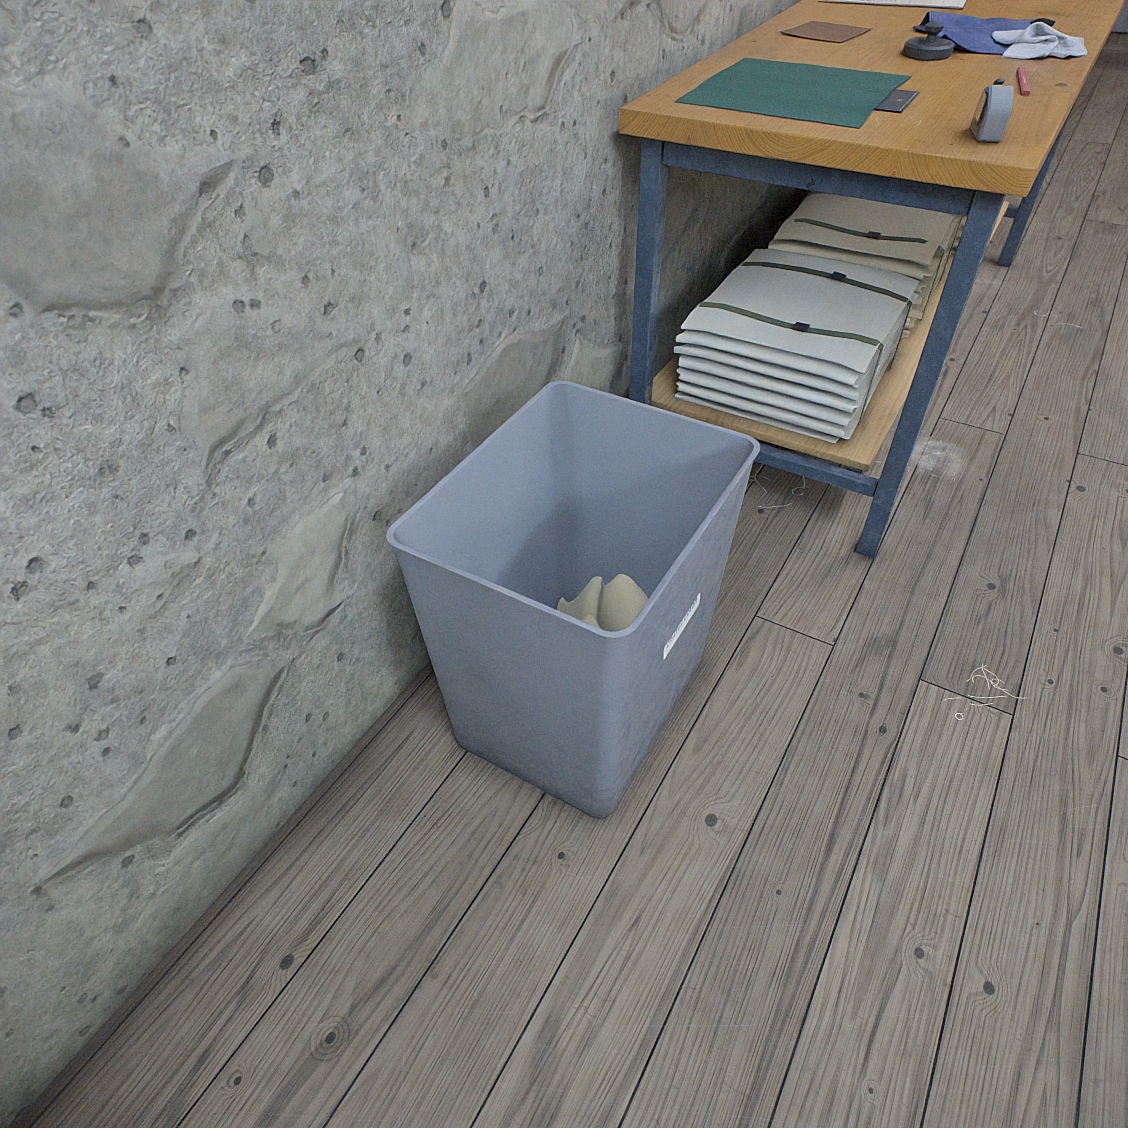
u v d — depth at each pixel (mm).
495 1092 1053
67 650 862
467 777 1378
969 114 1330
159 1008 1133
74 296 741
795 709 1467
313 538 1138
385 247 1063
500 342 1384
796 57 1605
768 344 1649
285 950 1183
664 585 1002
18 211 680
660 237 1565
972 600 1652
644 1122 1028
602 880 1247
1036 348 2348
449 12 1021
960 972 1149
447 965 1163
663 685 1285
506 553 1379
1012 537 1784
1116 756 1392
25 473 758
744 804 1335
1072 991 1132
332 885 1249
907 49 1578
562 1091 1053
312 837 1306
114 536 862
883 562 1734
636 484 1385
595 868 1261
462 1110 1040
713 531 1157
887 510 1651
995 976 1145
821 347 1627
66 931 1002
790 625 1611
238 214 857
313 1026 1112
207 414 910
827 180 1334
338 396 1082
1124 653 1550
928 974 1147
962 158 1193
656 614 1040
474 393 1368
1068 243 2838
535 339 1484
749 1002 1124
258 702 1160
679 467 1317
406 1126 1030
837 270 1865
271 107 849
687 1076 1063
